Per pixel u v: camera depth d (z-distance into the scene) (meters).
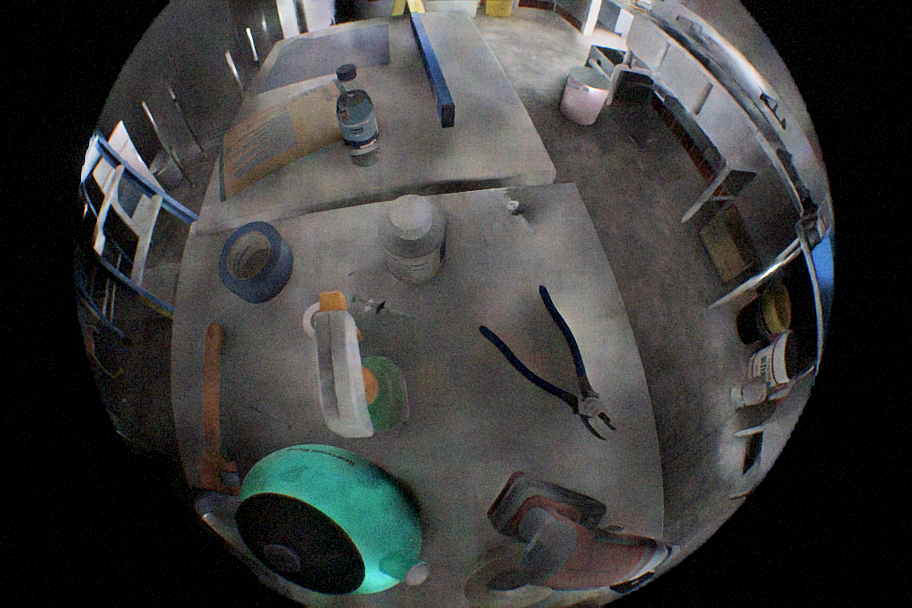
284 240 0.445
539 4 3.304
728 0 0.750
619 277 1.483
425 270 0.408
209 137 1.775
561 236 0.494
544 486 0.274
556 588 0.096
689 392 1.188
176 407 0.317
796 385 0.751
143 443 0.644
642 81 2.063
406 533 0.215
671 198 1.767
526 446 0.347
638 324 1.366
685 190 1.818
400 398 0.293
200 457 0.286
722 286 1.477
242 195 0.549
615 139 1.997
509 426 0.360
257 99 0.710
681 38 1.523
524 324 0.425
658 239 1.608
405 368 0.391
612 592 0.181
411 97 0.685
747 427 1.023
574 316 0.432
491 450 0.344
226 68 1.368
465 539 0.281
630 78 2.041
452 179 0.569
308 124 0.565
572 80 1.817
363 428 0.175
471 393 0.379
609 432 0.352
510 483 0.305
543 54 2.562
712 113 1.172
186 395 0.332
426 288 0.445
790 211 1.058
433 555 0.266
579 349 0.409
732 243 1.366
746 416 1.063
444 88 0.613
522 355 0.405
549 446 0.346
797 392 0.650
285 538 0.147
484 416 0.366
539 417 0.365
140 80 0.970
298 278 0.442
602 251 0.485
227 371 0.364
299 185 0.559
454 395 0.377
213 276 0.433
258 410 0.341
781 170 0.757
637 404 0.369
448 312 0.430
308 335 0.388
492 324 0.424
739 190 1.437
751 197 1.439
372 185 0.559
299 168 0.580
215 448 0.285
